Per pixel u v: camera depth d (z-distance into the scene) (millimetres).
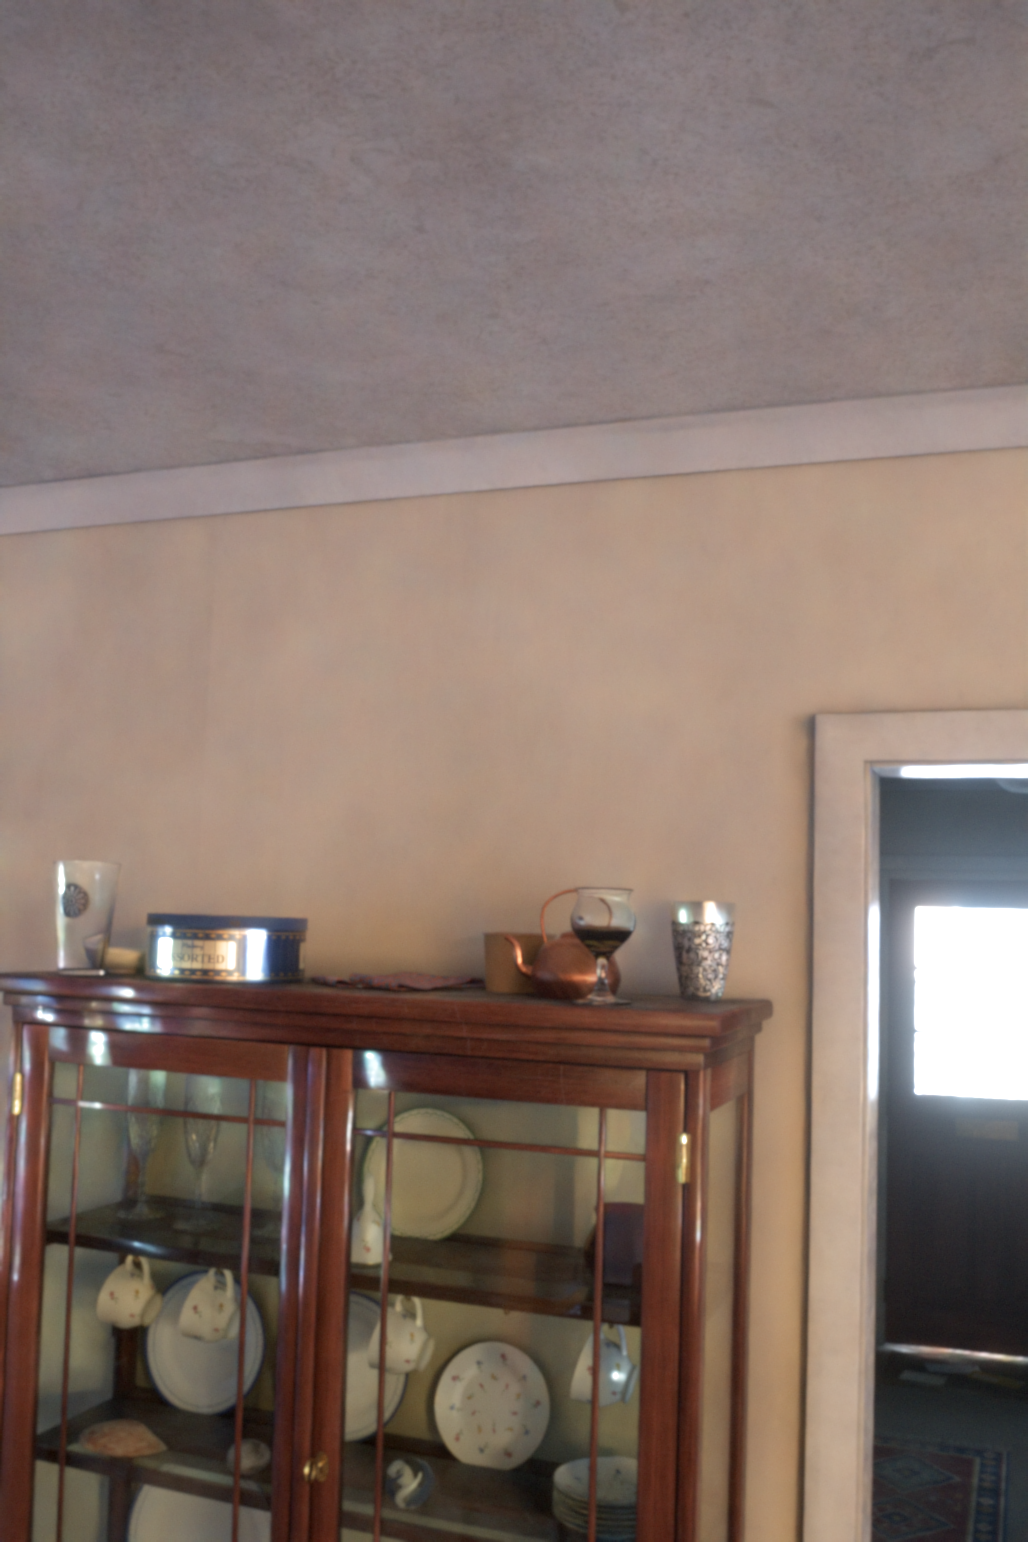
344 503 2060
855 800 1736
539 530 1943
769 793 1786
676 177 1234
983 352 1588
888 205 1268
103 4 1007
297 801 2029
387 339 1611
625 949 1829
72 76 1100
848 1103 1695
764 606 1817
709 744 1821
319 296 1501
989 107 1104
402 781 1973
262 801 2050
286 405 1833
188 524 2155
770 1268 1715
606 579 1899
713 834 1805
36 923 2170
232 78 1100
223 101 1133
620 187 1255
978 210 1269
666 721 1846
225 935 1731
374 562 2030
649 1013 1461
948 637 1729
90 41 1053
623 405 1799
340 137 1185
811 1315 1674
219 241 1379
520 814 1904
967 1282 5806
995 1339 5729
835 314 1505
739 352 1617
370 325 1574
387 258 1408
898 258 1370
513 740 1920
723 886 1793
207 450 2023
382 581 2022
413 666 1988
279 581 2084
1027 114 1111
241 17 1021
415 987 1688
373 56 1067
